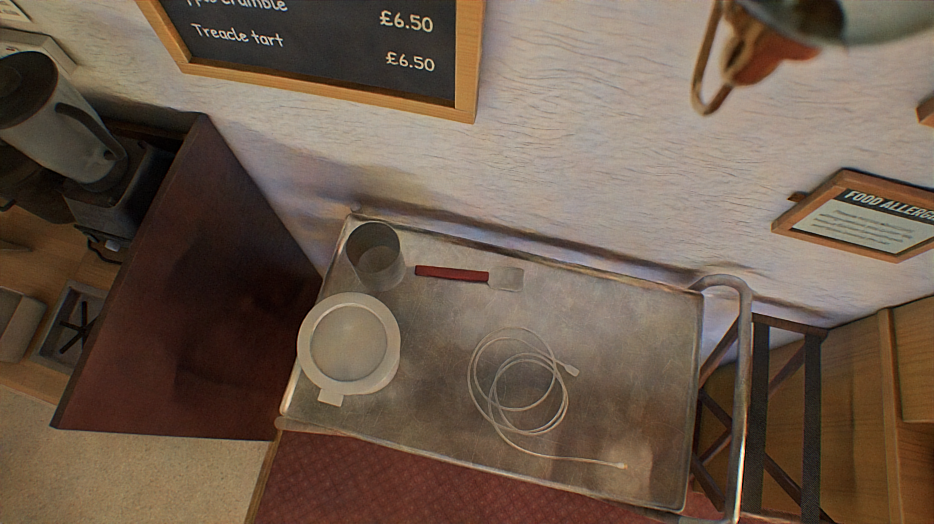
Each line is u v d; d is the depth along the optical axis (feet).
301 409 3.091
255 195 3.956
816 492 2.934
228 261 3.757
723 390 5.232
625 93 2.044
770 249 2.867
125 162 2.866
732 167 2.282
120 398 2.755
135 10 2.253
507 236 3.695
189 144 2.969
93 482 5.275
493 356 3.229
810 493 2.933
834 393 3.463
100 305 3.245
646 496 2.874
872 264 2.695
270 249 4.462
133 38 2.473
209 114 3.063
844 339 3.500
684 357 3.212
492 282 3.396
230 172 3.501
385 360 2.701
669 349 3.235
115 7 2.260
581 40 1.851
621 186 2.713
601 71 1.968
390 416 3.080
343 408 3.097
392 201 3.636
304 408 3.094
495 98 2.315
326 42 2.156
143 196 2.947
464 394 3.134
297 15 2.033
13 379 2.907
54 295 3.138
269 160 3.493
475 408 3.100
